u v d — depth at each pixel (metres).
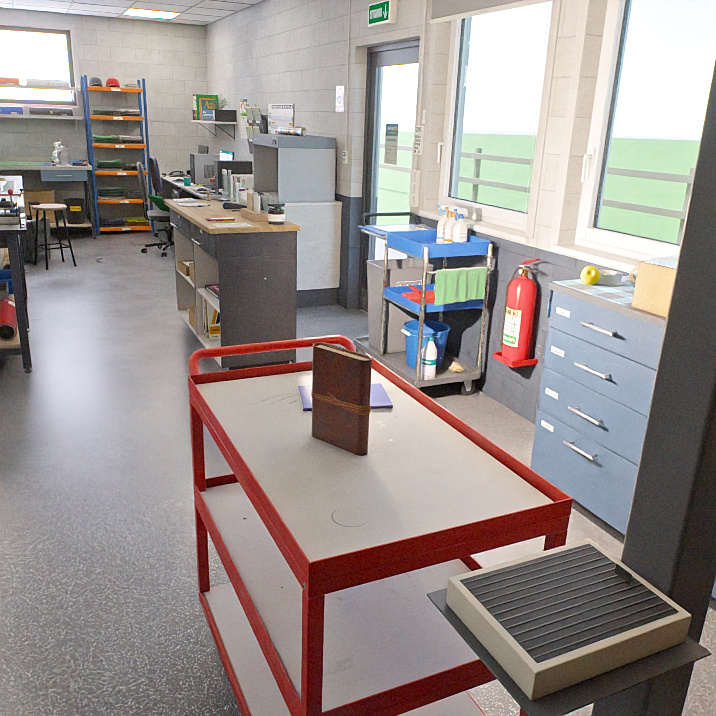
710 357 0.898
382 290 4.233
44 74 8.775
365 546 1.187
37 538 2.667
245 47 7.812
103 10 8.210
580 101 3.301
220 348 1.966
